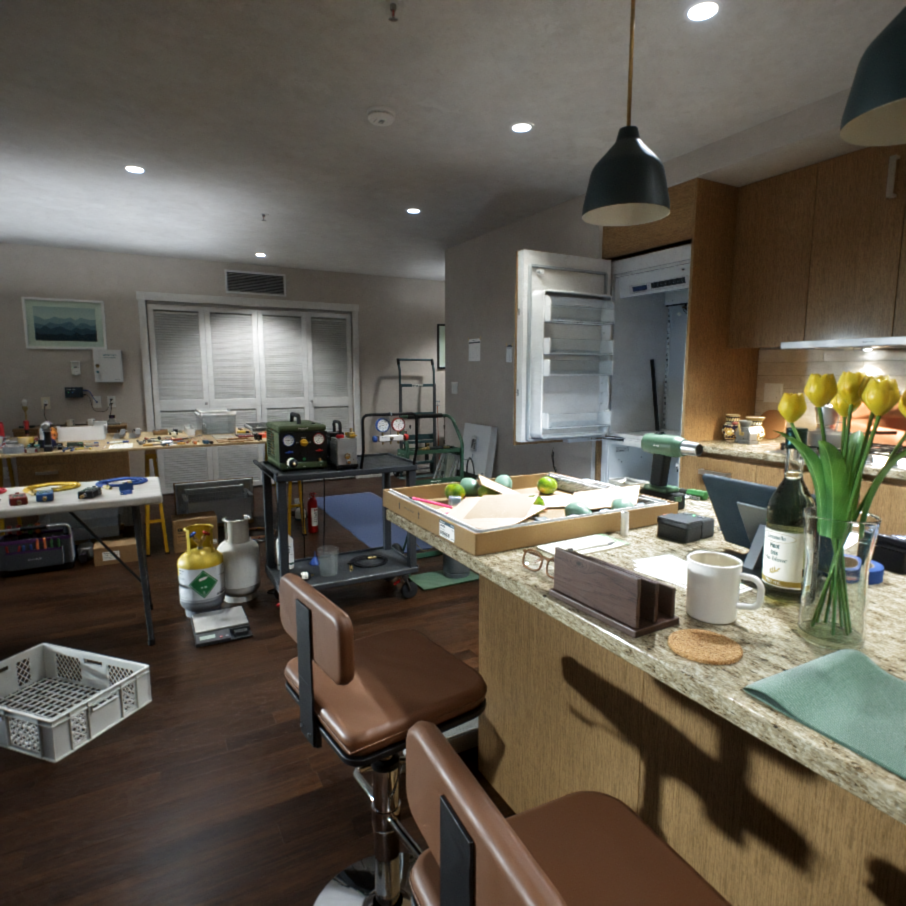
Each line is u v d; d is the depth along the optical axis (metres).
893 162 2.571
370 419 7.229
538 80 2.360
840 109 2.452
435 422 7.410
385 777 1.297
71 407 5.705
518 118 2.712
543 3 1.869
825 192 2.863
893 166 2.572
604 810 0.873
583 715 1.415
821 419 0.792
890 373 2.922
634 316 3.872
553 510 1.645
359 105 2.582
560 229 4.077
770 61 2.215
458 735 1.941
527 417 3.482
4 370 5.418
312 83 2.386
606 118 2.711
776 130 2.698
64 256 5.535
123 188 3.743
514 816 0.865
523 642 1.627
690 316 3.208
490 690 1.808
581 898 0.726
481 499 1.600
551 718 1.533
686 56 2.181
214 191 3.804
